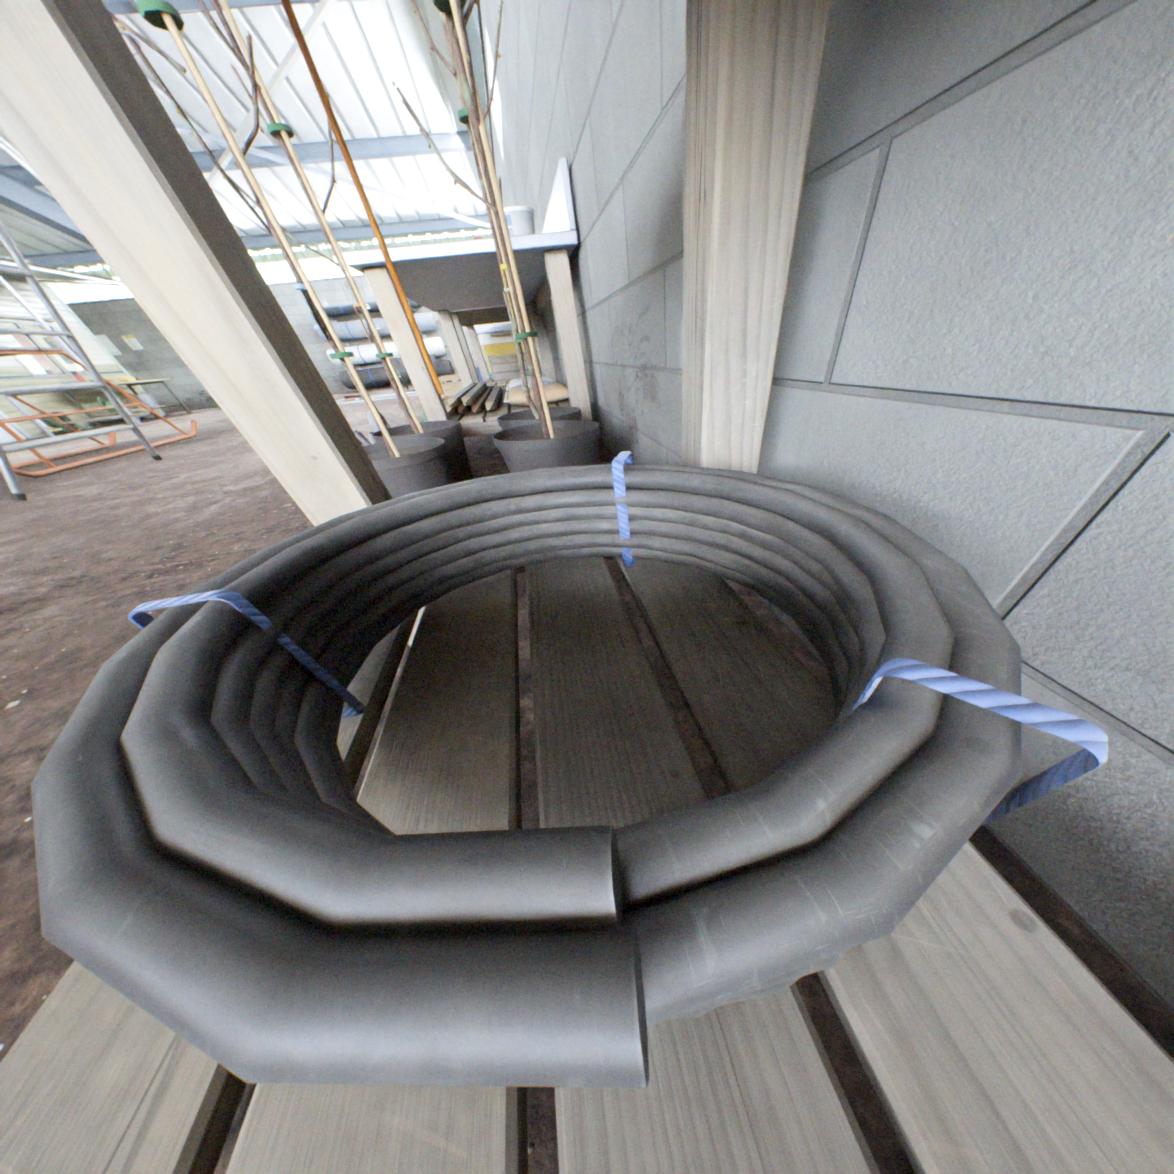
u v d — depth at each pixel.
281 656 0.216
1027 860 0.308
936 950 0.147
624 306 0.955
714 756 0.228
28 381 5.811
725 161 0.284
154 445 3.317
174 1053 0.143
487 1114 0.125
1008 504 0.259
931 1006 0.135
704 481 0.314
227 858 0.089
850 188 0.311
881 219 0.293
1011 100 0.210
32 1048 0.147
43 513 1.655
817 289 0.368
